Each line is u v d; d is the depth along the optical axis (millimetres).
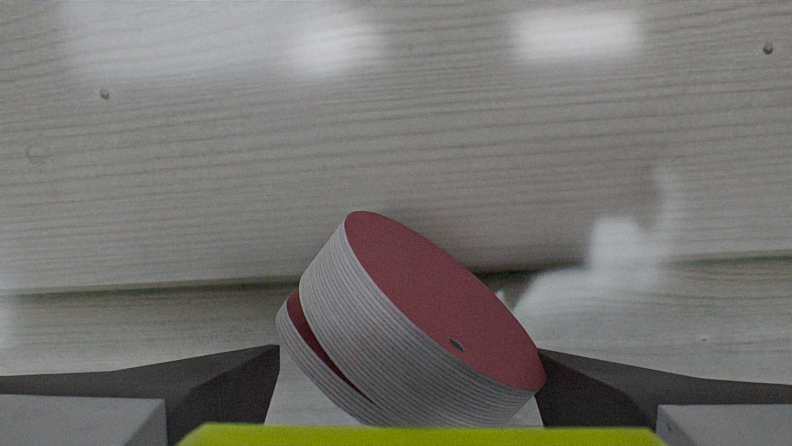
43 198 137
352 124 129
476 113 127
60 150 133
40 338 148
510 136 128
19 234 140
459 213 134
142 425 56
